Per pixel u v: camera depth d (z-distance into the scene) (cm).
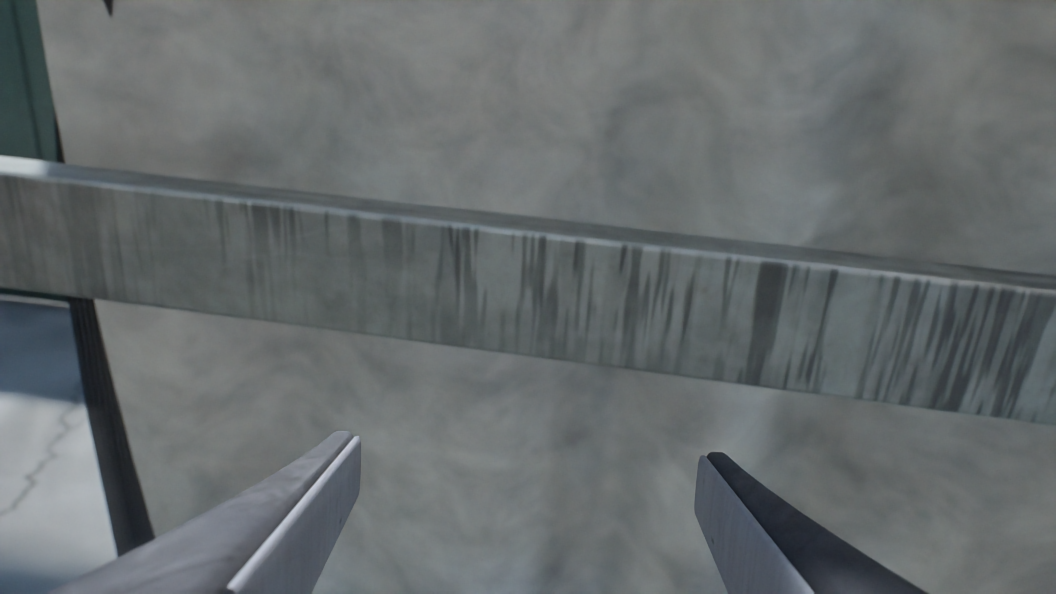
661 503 36.6
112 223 25.8
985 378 23.3
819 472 36.5
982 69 28.2
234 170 34.1
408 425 35.9
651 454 36.5
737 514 10.8
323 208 24.5
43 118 233.4
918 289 22.6
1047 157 27.8
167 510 37.5
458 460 35.9
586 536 40.3
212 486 38.1
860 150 30.0
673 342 24.4
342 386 37.1
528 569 39.2
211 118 33.1
